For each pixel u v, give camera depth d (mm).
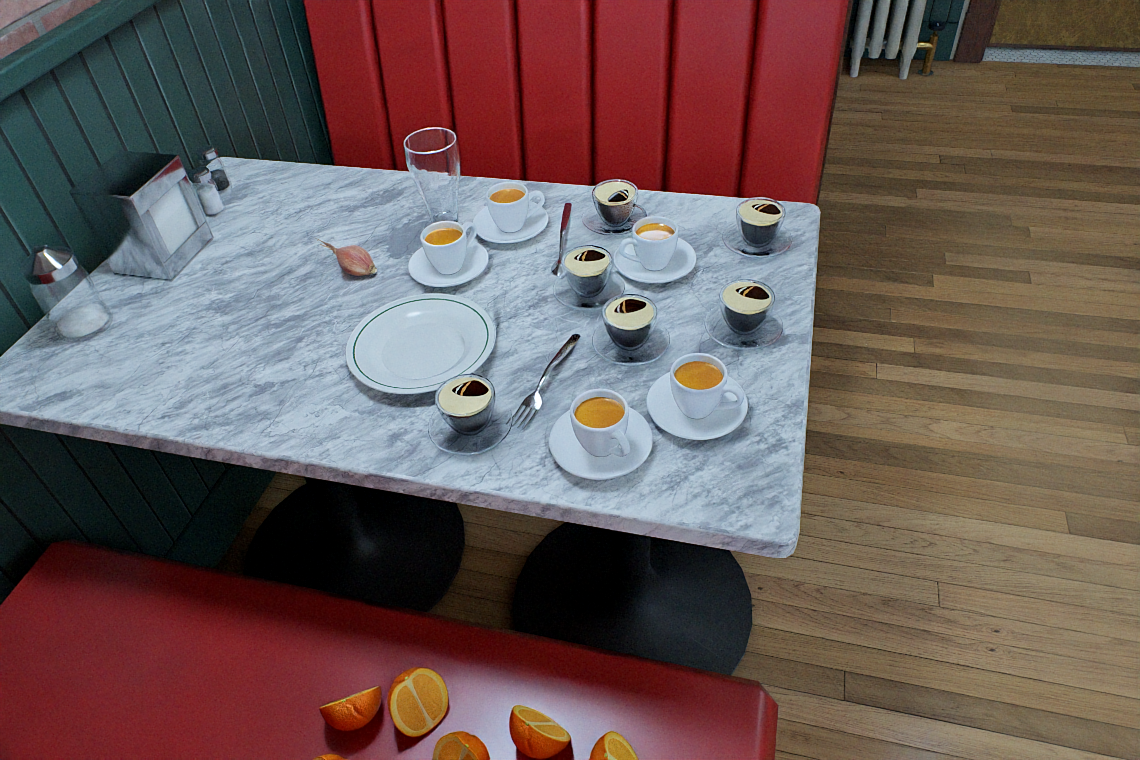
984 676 1503
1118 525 1714
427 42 1734
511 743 1014
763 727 1018
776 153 1677
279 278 1253
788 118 1632
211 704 1075
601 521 912
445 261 1190
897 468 1858
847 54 3400
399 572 1702
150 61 1425
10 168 1192
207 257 1307
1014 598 1610
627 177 1789
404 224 1339
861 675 1518
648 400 992
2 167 1180
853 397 2023
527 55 1695
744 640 1565
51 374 1126
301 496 1882
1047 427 1915
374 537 1729
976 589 1629
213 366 1116
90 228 1227
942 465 1855
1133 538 1689
